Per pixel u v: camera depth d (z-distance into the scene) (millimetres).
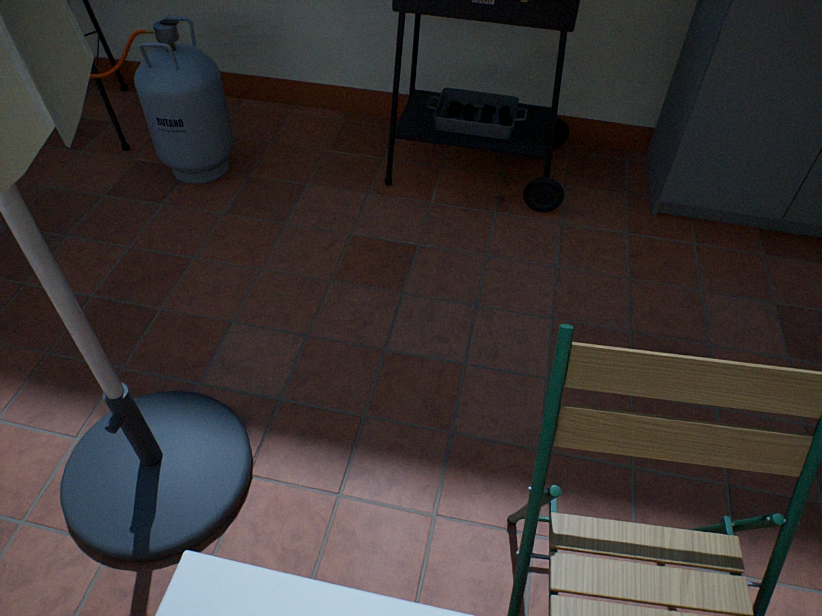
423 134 2340
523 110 2479
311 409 1770
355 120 2791
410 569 1479
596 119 2627
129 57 2862
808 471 954
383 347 1927
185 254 2182
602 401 1815
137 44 2804
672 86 2390
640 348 1953
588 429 977
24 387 1789
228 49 2735
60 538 1499
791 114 1986
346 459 1668
